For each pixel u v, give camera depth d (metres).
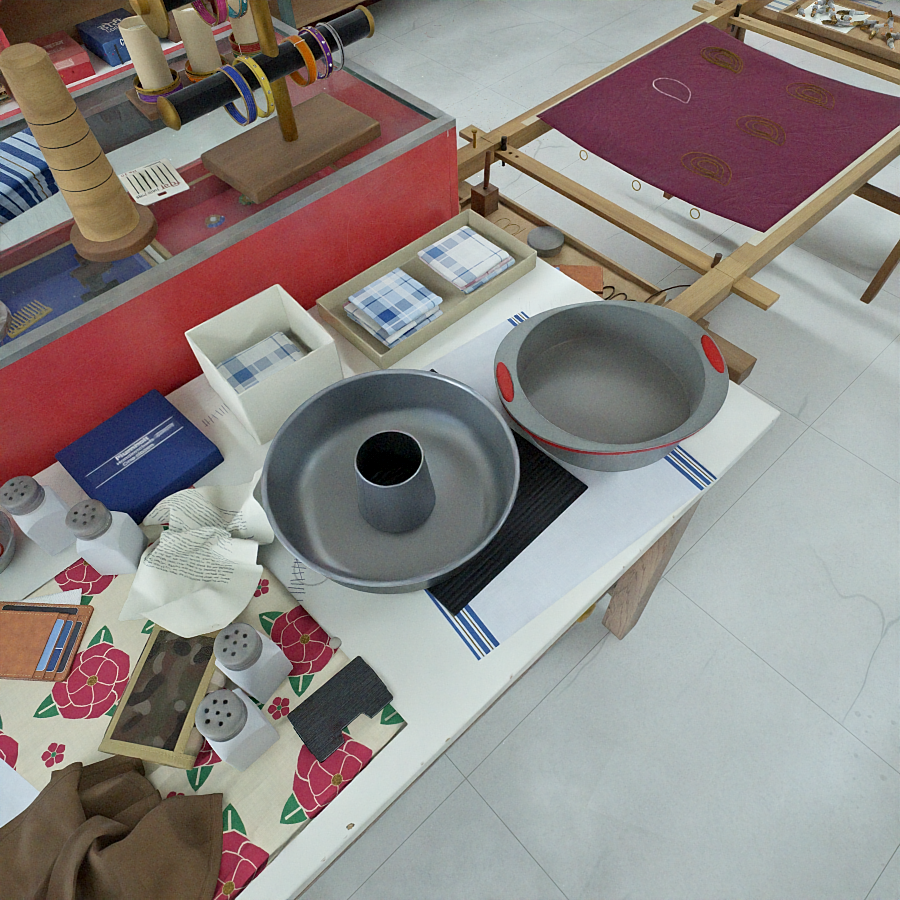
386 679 0.681
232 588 0.741
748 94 1.575
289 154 0.919
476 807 1.279
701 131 1.494
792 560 1.543
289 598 0.732
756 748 1.320
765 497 1.640
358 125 0.955
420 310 0.938
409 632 0.708
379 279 0.978
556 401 0.873
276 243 0.910
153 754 0.621
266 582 0.744
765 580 1.518
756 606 1.484
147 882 0.567
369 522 0.771
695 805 1.268
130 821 0.606
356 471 0.716
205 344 0.862
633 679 1.404
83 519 0.687
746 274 1.238
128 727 0.641
